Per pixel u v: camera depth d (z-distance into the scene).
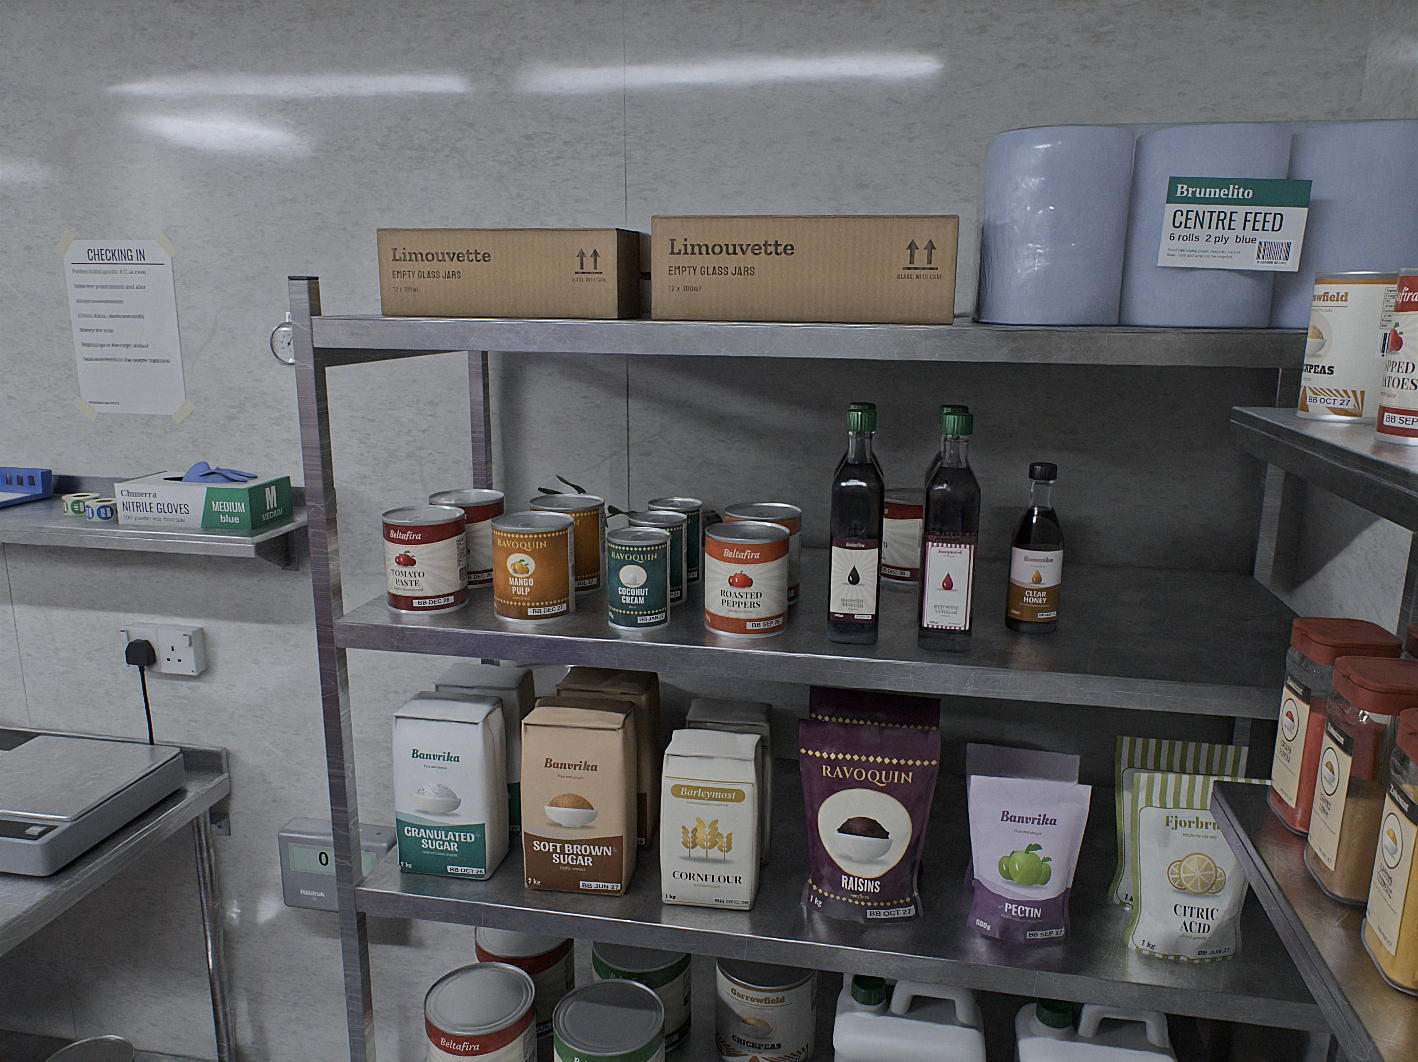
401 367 1.744
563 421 1.712
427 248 1.180
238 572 1.889
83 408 1.872
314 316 1.181
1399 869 0.662
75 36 1.723
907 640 1.211
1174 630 1.258
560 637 1.212
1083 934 1.262
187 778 1.945
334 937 2.029
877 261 1.092
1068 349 1.041
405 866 1.375
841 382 1.615
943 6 1.474
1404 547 1.215
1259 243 1.022
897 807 1.245
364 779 1.937
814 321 1.118
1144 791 1.193
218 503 1.641
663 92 1.570
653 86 1.570
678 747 1.281
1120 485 1.572
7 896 1.563
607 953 1.592
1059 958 1.215
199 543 1.612
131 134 1.742
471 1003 1.477
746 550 1.189
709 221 1.115
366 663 1.881
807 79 1.528
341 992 2.056
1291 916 0.755
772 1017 1.525
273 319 1.768
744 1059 1.550
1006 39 1.468
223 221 1.746
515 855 1.425
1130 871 1.308
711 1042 1.617
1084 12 1.443
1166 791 1.190
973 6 1.467
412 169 1.667
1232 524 1.554
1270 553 1.497
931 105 1.505
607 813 1.300
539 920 1.304
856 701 1.359
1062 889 1.226
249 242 1.745
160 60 1.705
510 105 1.616
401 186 1.676
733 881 1.290
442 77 1.626
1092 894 1.347
